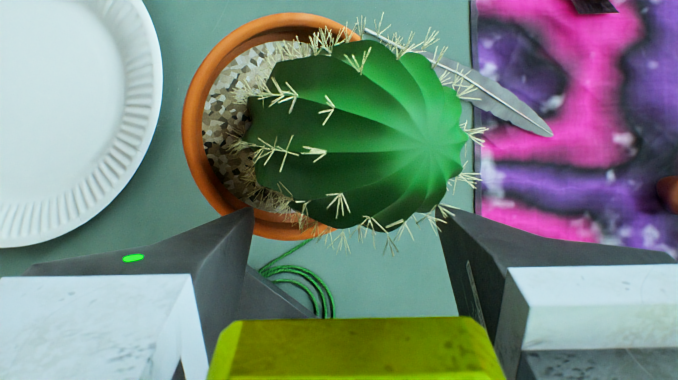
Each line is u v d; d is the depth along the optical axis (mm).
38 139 324
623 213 291
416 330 53
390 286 300
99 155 319
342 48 124
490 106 300
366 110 94
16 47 329
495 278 91
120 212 317
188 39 321
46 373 64
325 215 120
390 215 108
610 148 294
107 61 323
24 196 321
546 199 295
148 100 306
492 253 94
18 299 79
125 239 316
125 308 76
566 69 299
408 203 101
